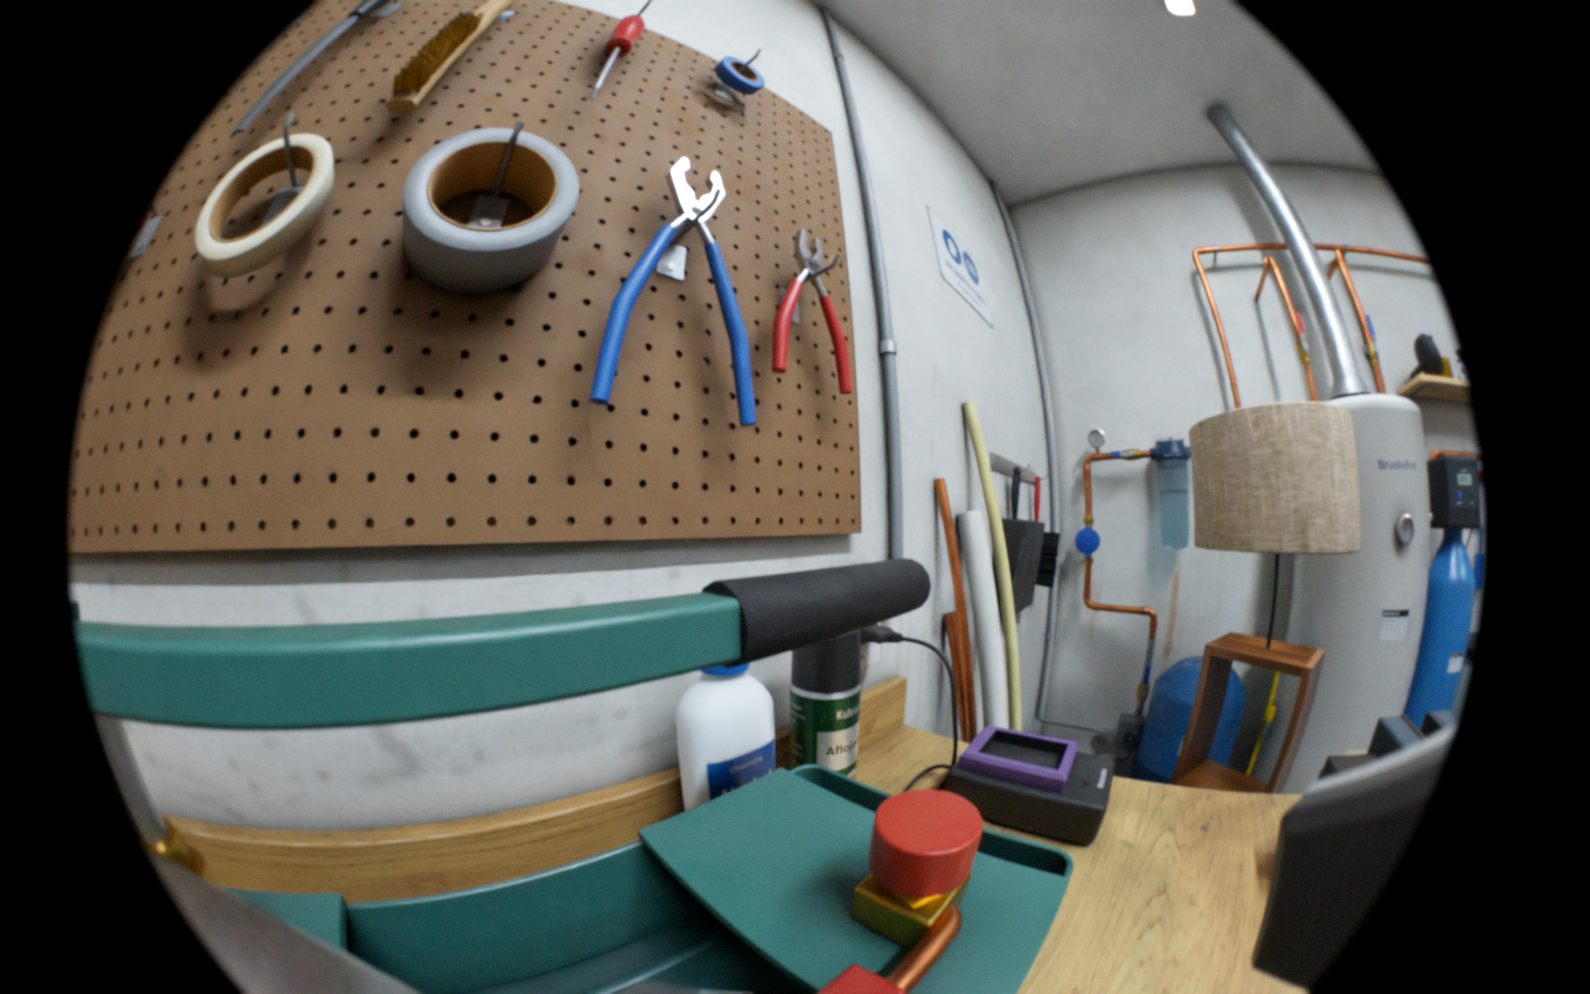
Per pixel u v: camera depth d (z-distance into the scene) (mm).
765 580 136
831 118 459
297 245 92
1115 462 1128
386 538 166
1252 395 698
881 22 506
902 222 573
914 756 417
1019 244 1279
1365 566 241
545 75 173
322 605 144
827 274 412
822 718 295
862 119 524
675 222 246
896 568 186
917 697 567
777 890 117
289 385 114
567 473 241
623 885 137
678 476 295
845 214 463
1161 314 911
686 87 269
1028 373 1053
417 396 174
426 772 178
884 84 626
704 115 288
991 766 293
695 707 240
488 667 72
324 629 53
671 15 246
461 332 188
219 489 84
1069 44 375
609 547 277
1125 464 1100
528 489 225
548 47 161
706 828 154
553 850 211
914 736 465
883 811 105
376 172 115
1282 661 316
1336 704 264
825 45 472
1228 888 92
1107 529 1161
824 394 400
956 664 584
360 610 162
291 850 78
